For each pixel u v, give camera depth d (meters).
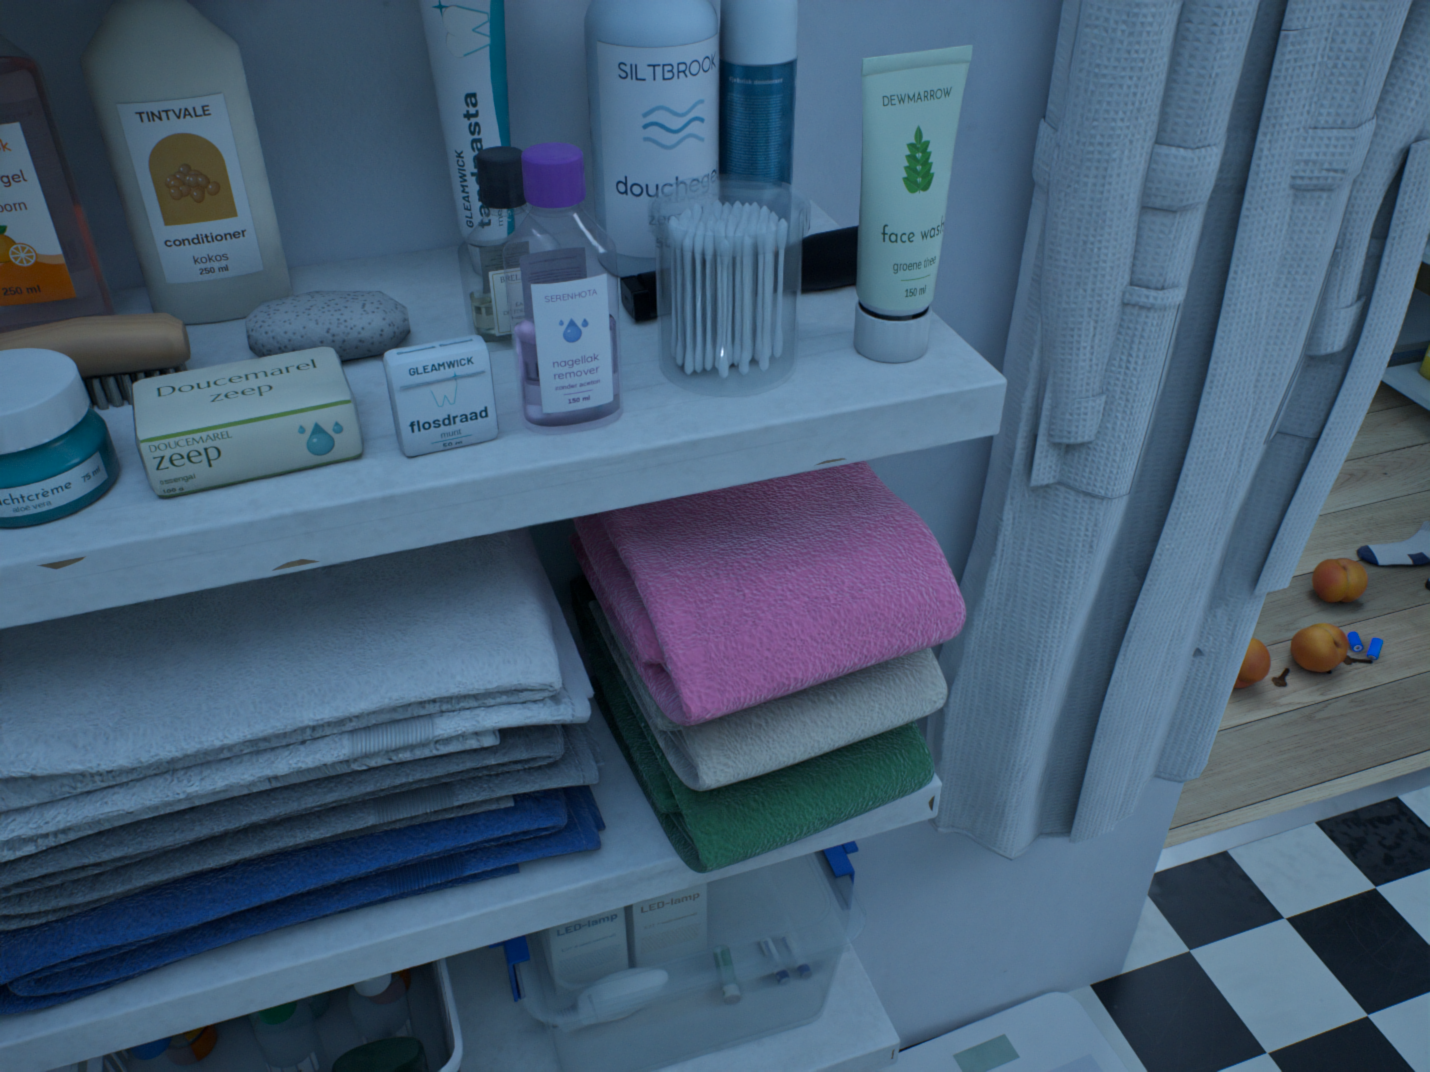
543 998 1.013
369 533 0.552
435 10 0.637
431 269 0.730
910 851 1.299
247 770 0.617
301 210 0.717
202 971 0.691
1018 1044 1.517
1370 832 1.818
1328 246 0.862
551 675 0.652
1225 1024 1.567
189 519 0.526
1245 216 0.825
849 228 0.701
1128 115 0.744
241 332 0.664
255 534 0.533
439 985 0.954
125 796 0.604
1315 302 0.898
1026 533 0.968
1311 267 0.858
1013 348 0.890
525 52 0.709
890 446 0.626
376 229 0.738
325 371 0.561
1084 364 0.858
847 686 0.710
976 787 1.129
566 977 1.000
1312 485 1.002
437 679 0.627
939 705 0.730
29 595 0.513
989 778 1.113
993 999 1.546
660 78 0.645
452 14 0.639
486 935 0.737
